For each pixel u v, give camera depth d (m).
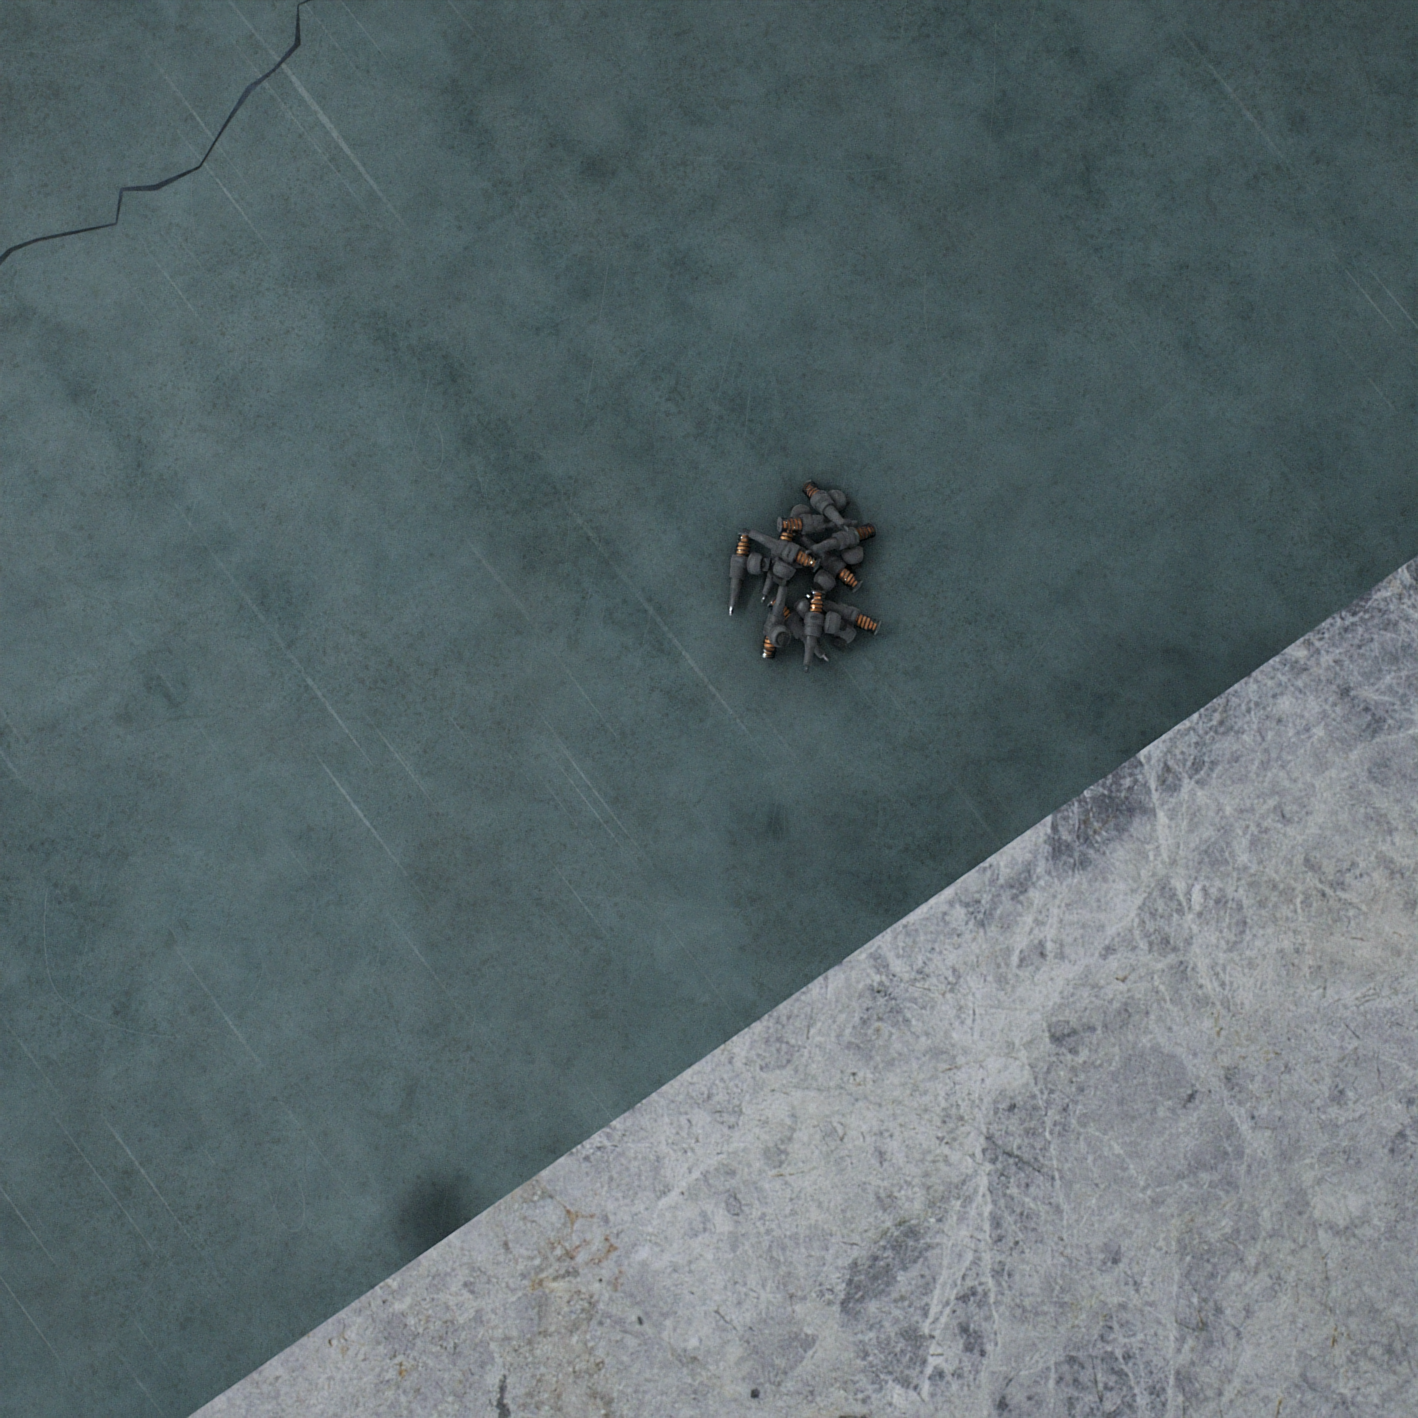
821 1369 0.843
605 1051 1.565
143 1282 1.549
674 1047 1.564
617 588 1.601
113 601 1.602
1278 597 1.596
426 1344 0.845
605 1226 0.850
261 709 1.593
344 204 1.633
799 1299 0.846
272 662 1.596
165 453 1.614
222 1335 1.545
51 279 1.629
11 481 1.612
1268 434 1.610
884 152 1.635
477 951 1.573
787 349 1.619
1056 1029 0.857
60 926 1.577
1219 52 1.642
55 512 1.610
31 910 1.578
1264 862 0.863
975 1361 0.843
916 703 1.590
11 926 1.577
